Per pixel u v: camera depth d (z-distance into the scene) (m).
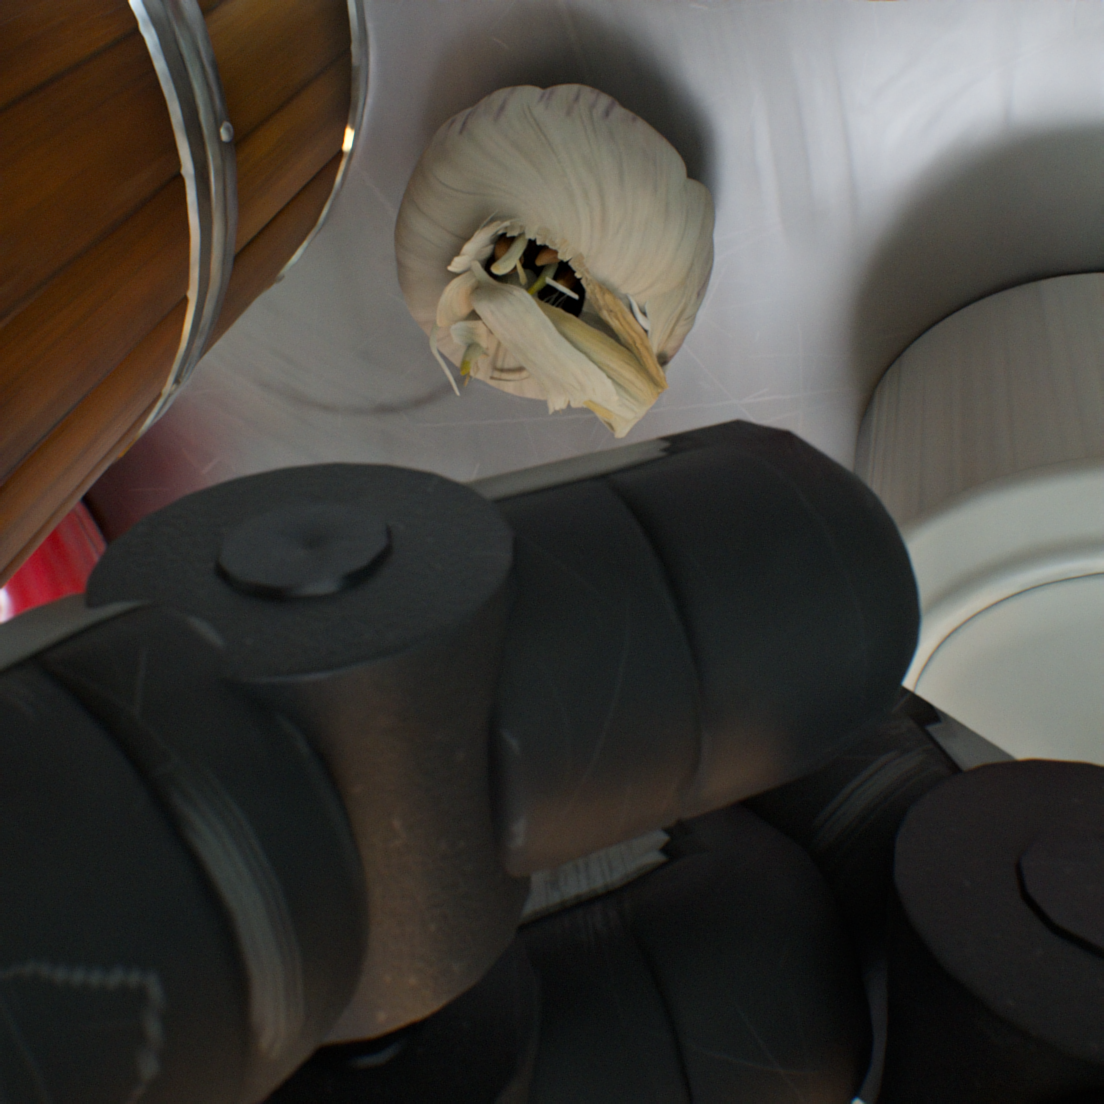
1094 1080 0.064
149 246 0.175
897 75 0.216
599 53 0.228
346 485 0.068
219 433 0.307
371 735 0.053
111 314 0.169
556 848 0.061
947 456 0.198
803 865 0.083
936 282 0.234
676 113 0.230
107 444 0.188
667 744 0.061
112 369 0.175
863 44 0.214
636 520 0.066
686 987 0.075
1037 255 0.226
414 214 0.218
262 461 0.308
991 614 0.184
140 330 0.179
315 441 0.300
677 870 0.081
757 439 0.073
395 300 0.270
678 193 0.213
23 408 0.153
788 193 0.233
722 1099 0.073
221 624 0.055
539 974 0.074
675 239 0.209
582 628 0.060
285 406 0.296
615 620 0.061
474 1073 0.067
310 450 0.302
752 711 0.063
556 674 0.059
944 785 0.084
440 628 0.054
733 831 0.085
